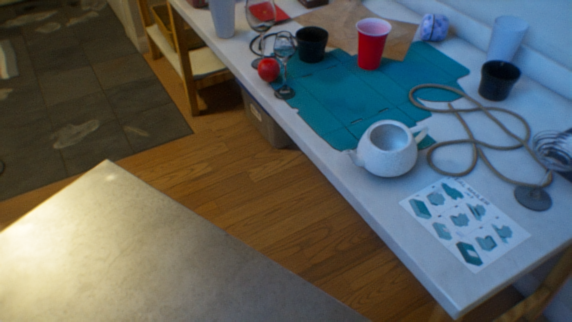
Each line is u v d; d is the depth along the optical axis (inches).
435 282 30.88
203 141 86.63
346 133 42.09
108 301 23.85
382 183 37.61
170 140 86.96
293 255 67.77
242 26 57.60
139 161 82.69
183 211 28.29
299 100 45.87
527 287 61.57
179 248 26.27
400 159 36.08
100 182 30.14
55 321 23.06
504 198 36.35
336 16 59.29
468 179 37.90
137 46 109.77
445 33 52.77
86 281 24.73
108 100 96.53
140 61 107.69
